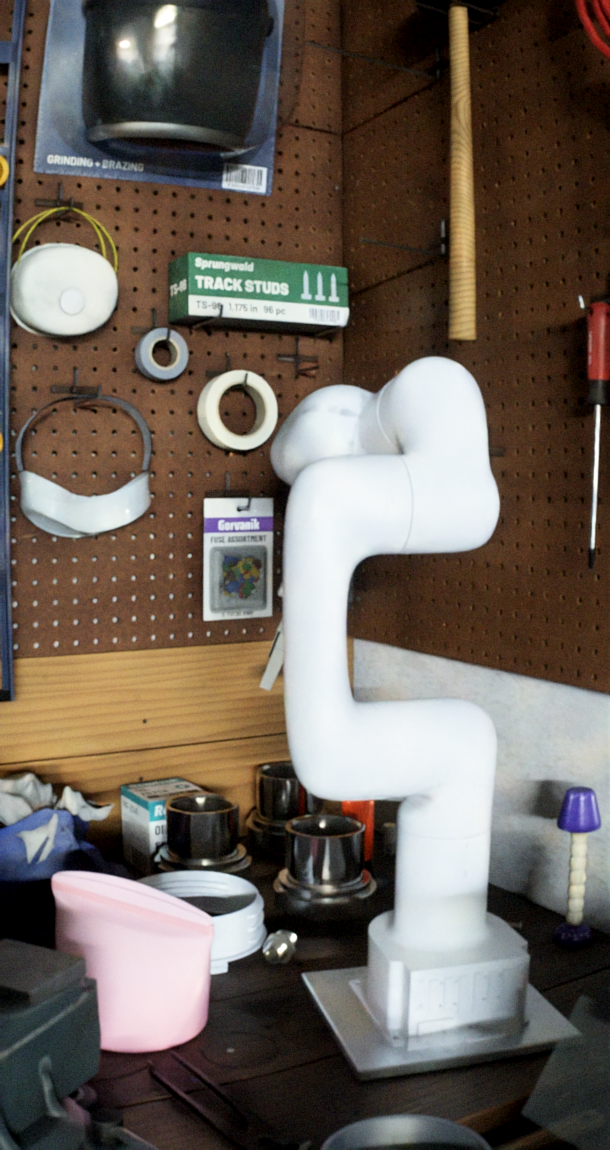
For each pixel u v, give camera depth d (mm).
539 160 1146
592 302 1091
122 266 1348
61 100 1276
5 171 1217
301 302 1397
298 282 1395
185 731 1432
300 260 1468
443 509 885
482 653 1275
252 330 1441
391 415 938
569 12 1078
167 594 1407
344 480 869
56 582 1361
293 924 1179
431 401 905
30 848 1067
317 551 862
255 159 1417
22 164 1274
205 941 882
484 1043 872
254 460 1455
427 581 1363
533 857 1239
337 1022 921
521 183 1175
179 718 1427
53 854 1106
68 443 1331
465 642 1302
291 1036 918
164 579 1404
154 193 1387
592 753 1154
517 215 1185
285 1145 722
